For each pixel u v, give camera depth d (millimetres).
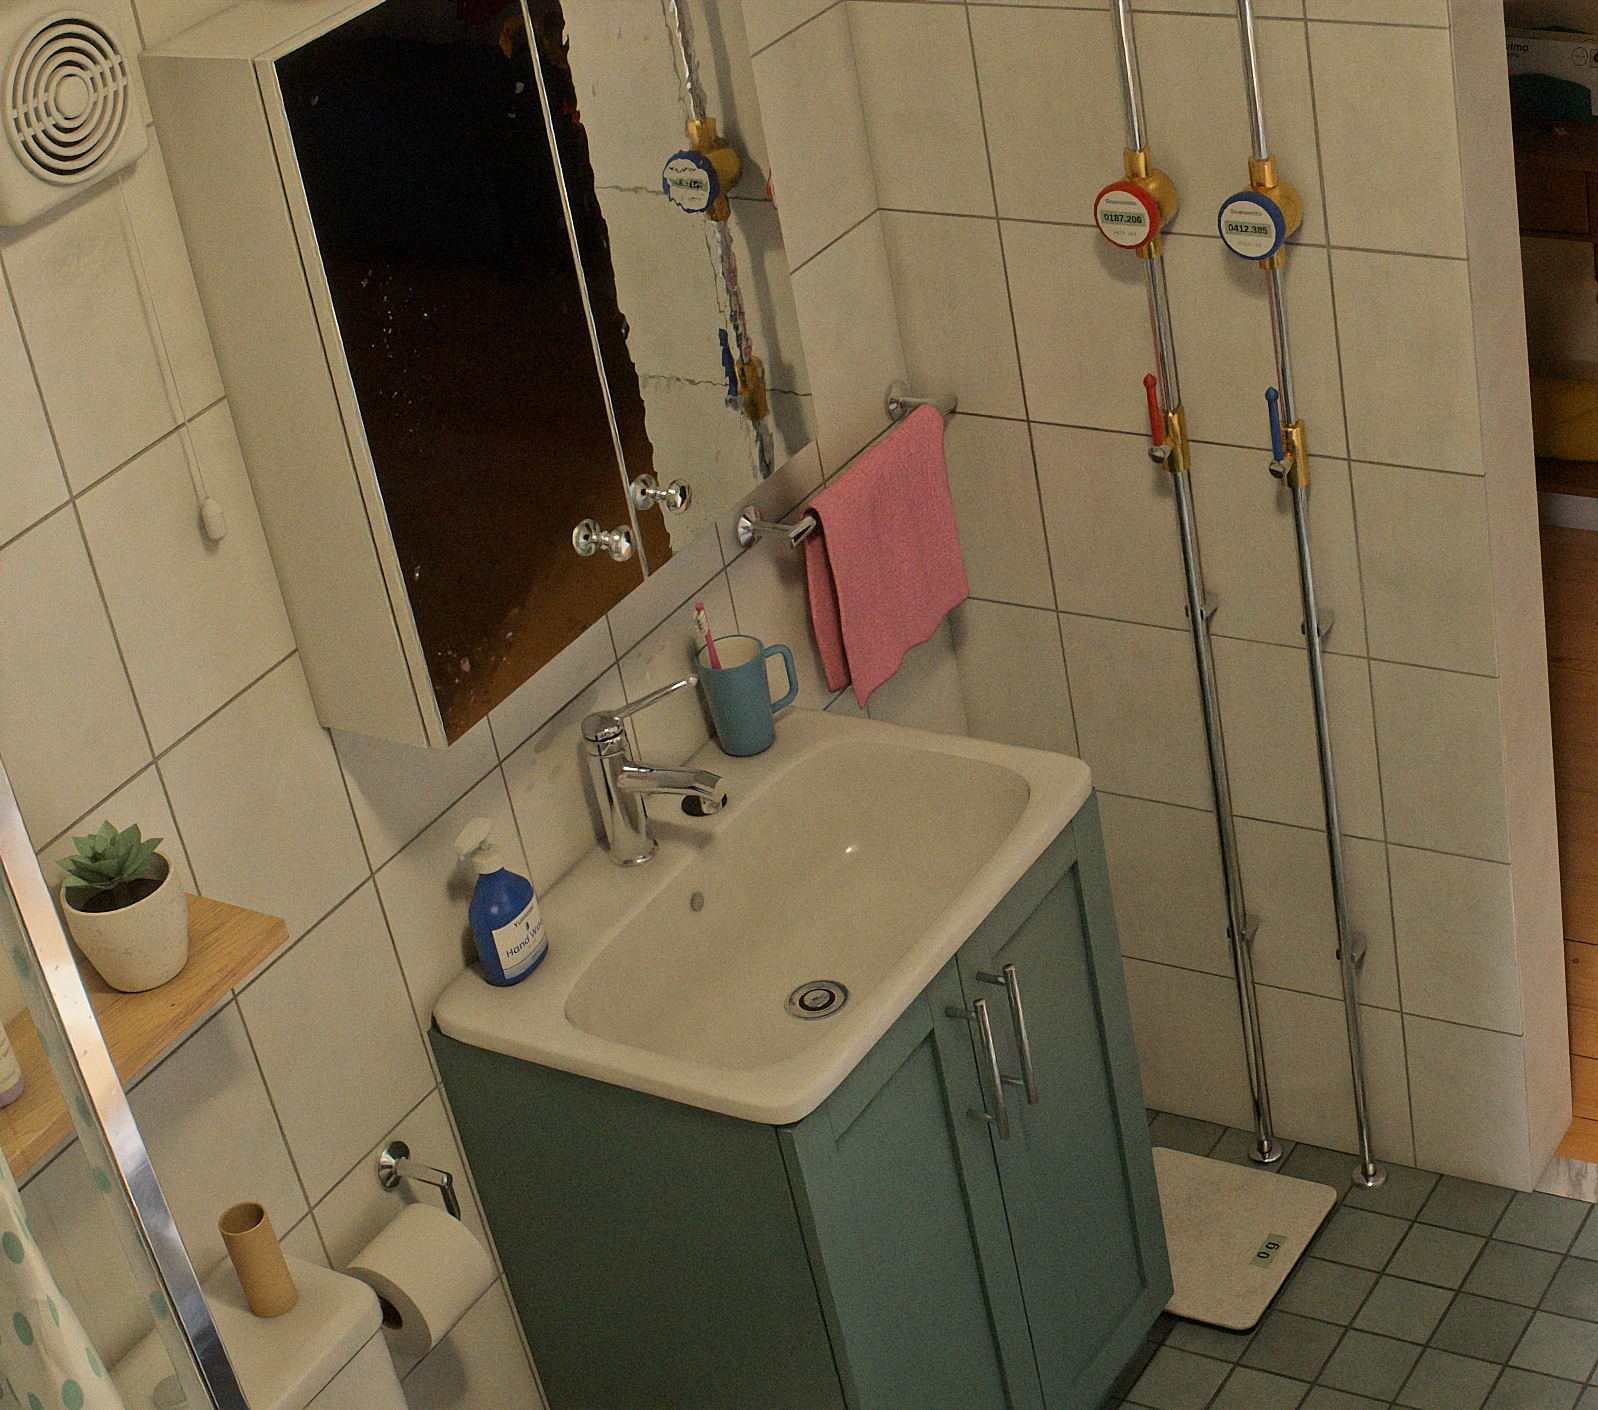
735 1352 2827
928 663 3565
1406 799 3417
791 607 3282
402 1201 2786
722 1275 2771
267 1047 2590
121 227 2313
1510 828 3380
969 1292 2967
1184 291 3208
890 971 2763
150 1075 2457
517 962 2790
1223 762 3512
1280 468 3171
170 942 2307
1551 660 4741
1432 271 3059
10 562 2250
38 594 2282
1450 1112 3629
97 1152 1311
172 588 2420
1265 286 3159
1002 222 3270
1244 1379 3406
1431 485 3189
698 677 2920
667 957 2937
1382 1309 3486
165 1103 2477
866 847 3160
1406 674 3329
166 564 2410
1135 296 3240
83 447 2307
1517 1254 3544
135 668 2391
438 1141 2828
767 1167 2654
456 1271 2688
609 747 2898
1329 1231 3618
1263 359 3206
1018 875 2911
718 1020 2948
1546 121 4604
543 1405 3029
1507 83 3076
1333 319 3141
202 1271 2538
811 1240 2682
